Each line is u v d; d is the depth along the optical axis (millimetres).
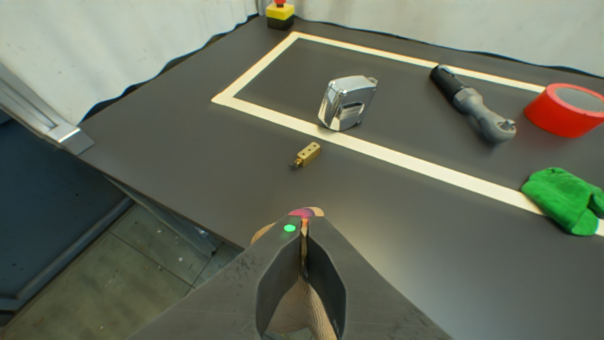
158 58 526
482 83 518
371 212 309
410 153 379
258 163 361
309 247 96
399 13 642
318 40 651
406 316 57
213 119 427
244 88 493
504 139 369
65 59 384
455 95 449
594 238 290
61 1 353
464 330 228
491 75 541
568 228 286
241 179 341
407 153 378
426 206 316
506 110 456
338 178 344
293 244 93
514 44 579
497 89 503
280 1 643
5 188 735
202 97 471
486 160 371
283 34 675
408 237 287
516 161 370
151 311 885
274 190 329
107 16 401
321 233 97
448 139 401
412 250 277
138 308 891
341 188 333
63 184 880
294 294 154
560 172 337
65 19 359
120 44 438
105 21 404
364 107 388
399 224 298
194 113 438
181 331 52
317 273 93
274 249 85
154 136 397
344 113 360
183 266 991
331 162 364
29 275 891
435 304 242
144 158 365
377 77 529
